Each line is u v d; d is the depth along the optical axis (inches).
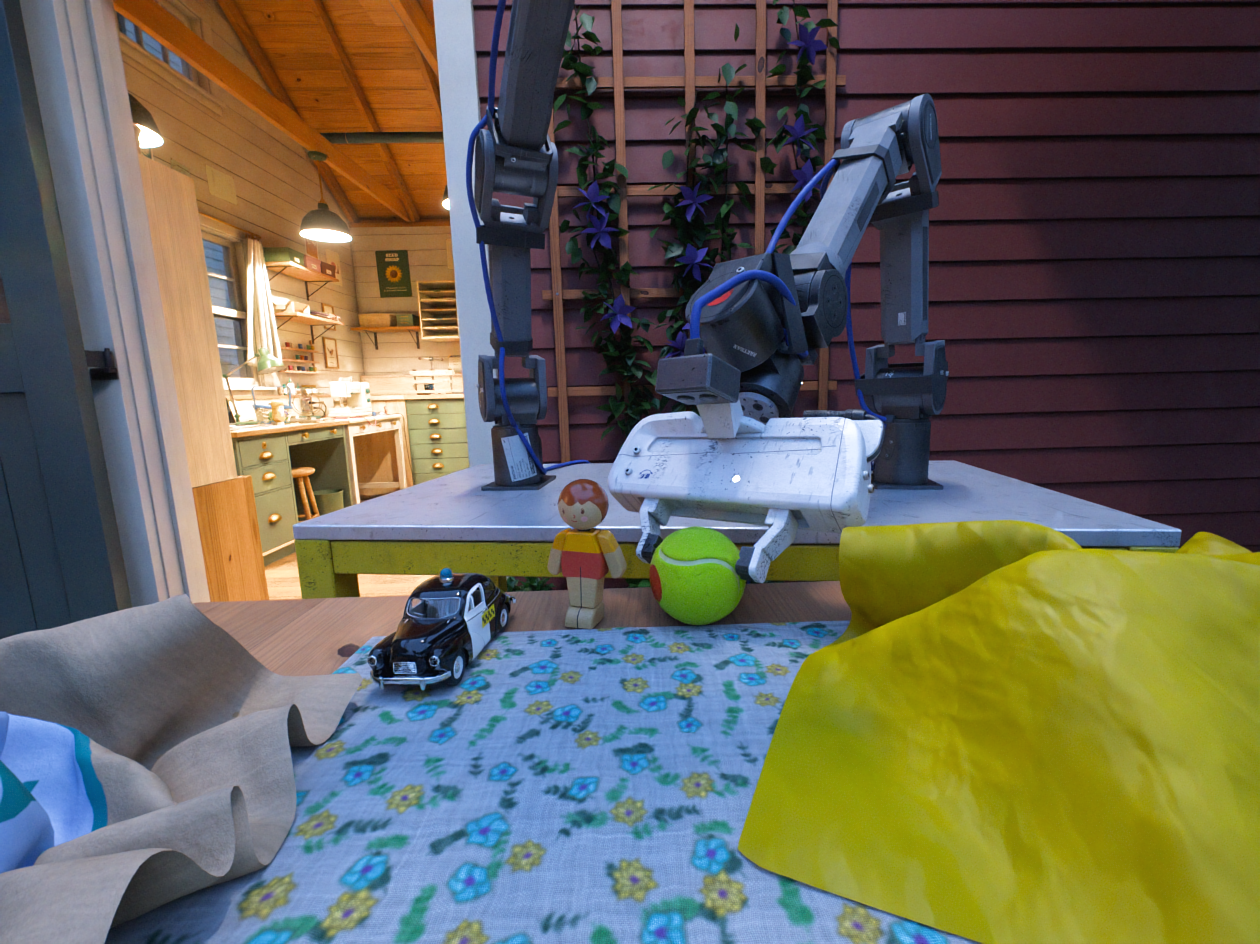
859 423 14.53
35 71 50.43
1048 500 23.41
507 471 28.90
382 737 10.07
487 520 22.20
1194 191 56.25
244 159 144.21
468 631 12.35
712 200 54.89
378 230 196.70
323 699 10.63
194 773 8.65
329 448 144.79
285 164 161.47
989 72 53.75
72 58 51.19
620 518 22.00
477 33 51.77
